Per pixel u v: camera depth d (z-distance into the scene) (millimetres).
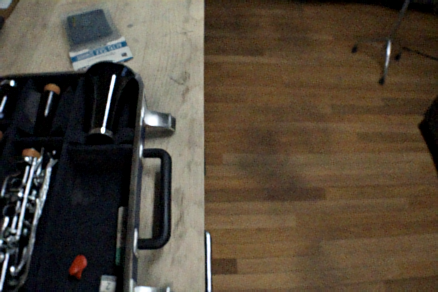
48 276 333
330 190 1432
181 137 490
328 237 1311
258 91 1735
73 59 566
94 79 454
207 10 2121
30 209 363
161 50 595
